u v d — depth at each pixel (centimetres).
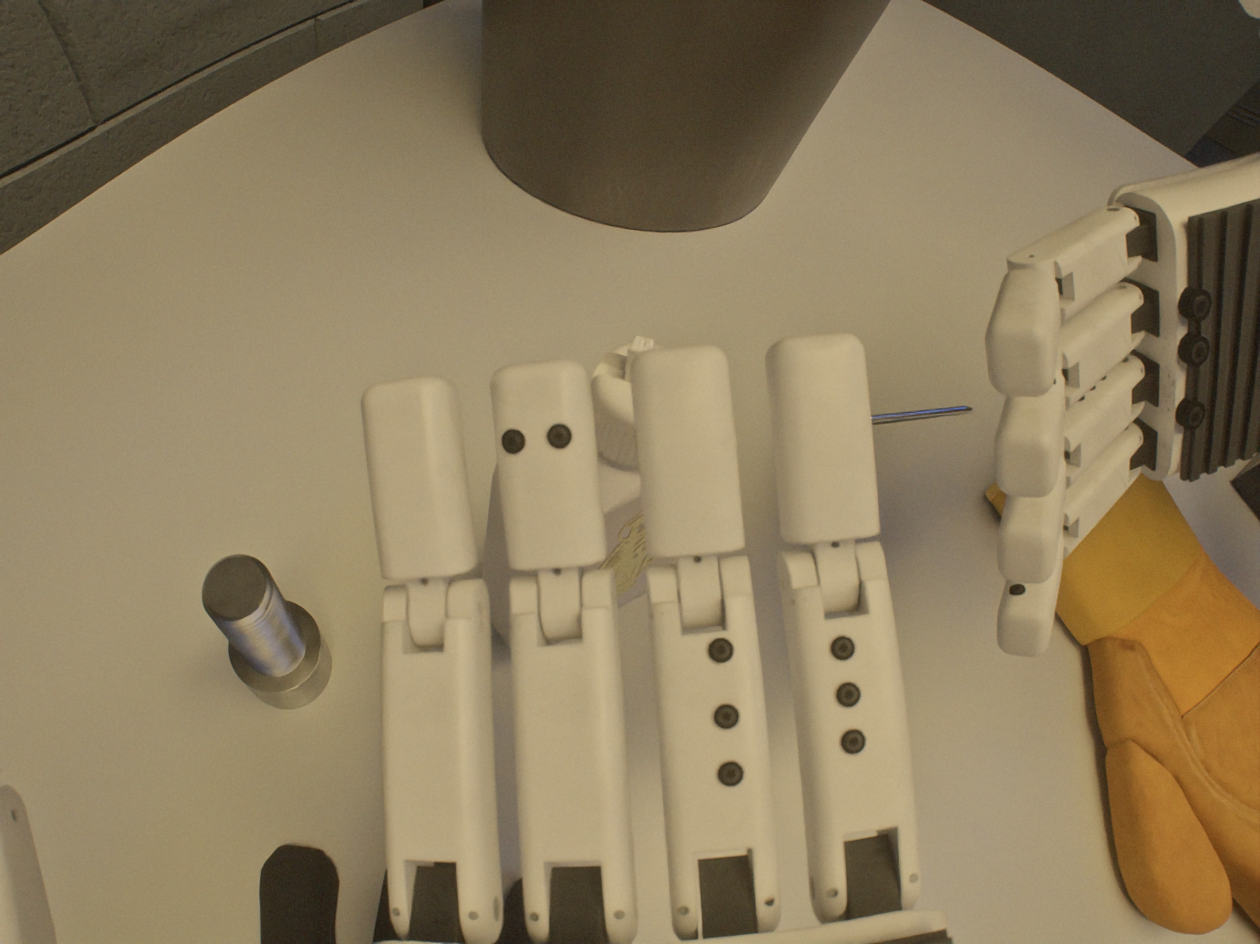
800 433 10.3
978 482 31.6
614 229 35.7
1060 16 99.6
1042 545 12.3
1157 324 15.1
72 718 19.8
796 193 40.4
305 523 25.2
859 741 9.4
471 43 44.2
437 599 11.0
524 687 10.2
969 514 30.5
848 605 10.6
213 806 19.6
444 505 10.7
